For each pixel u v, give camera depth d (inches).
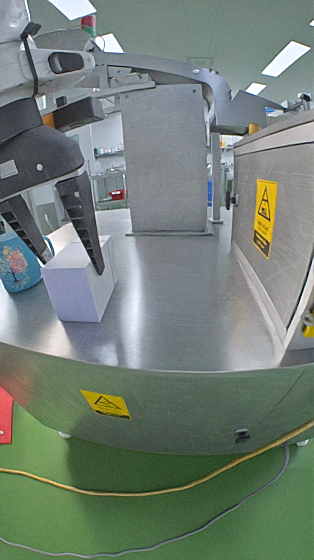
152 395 9.54
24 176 5.43
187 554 6.52
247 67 64.39
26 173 5.35
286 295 7.12
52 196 82.55
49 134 4.79
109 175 87.05
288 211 6.65
